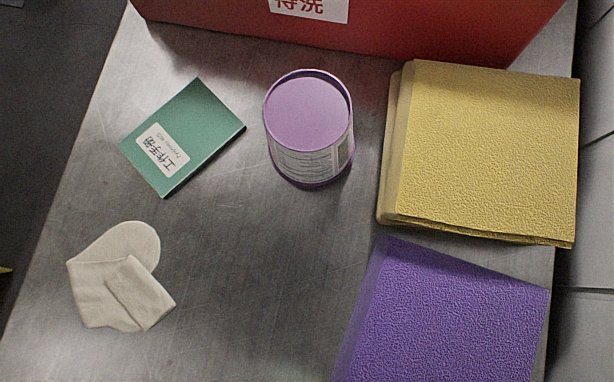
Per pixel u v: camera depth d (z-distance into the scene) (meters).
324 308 0.416
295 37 0.474
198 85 0.473
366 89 0.472
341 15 0.414
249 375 0.404
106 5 1.511
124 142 0.461
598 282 0.380
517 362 0.362
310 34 0.461
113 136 0.477
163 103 0.483
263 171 0.455
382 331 0.375
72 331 0.425
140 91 0.489
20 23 1.514
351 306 0.415
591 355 0.368
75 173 0.468
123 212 0.454
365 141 0.457
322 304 0.417
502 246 0.420
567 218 0.356
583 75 0.486
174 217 0.449
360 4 0.392
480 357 0.365
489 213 0.361
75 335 0.424
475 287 0.379
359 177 0.447
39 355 0.421
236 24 0.475
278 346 0.409
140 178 0.462
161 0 0.461
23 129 1.406
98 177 0.466
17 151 1.387
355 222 0.435
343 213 0.438
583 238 0.417
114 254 0.440
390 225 0.430
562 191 0.362
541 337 0.397
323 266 0.426
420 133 0.383
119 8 1.504
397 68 0.476
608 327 0.354
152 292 0.423
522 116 0.381
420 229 0.427
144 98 0.487
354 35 0.444
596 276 0.385
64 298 0.434
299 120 0.349
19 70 1.465
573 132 0.375
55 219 0.456
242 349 0.411
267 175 0.454
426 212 0.365
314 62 0.484
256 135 0.466
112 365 0.414
